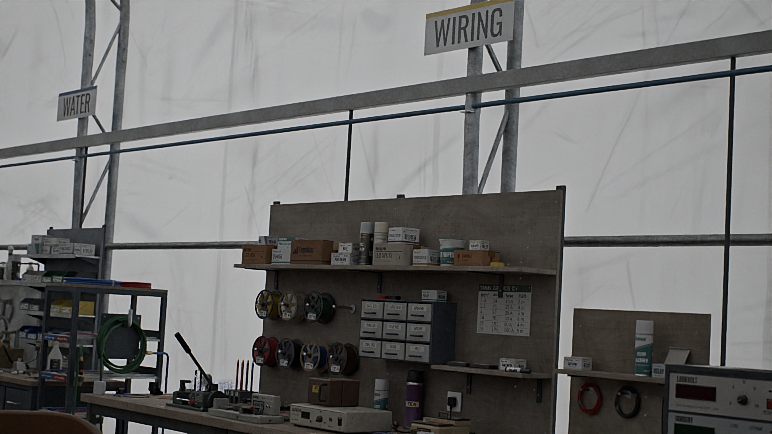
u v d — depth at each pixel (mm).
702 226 4860
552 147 5493
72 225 8235
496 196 5202
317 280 6073
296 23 7068
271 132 6586
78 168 8249
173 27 8107
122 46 8486
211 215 7545
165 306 7181
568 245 5219
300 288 6171
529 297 5004
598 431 4702
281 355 6100
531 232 5033
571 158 5403
